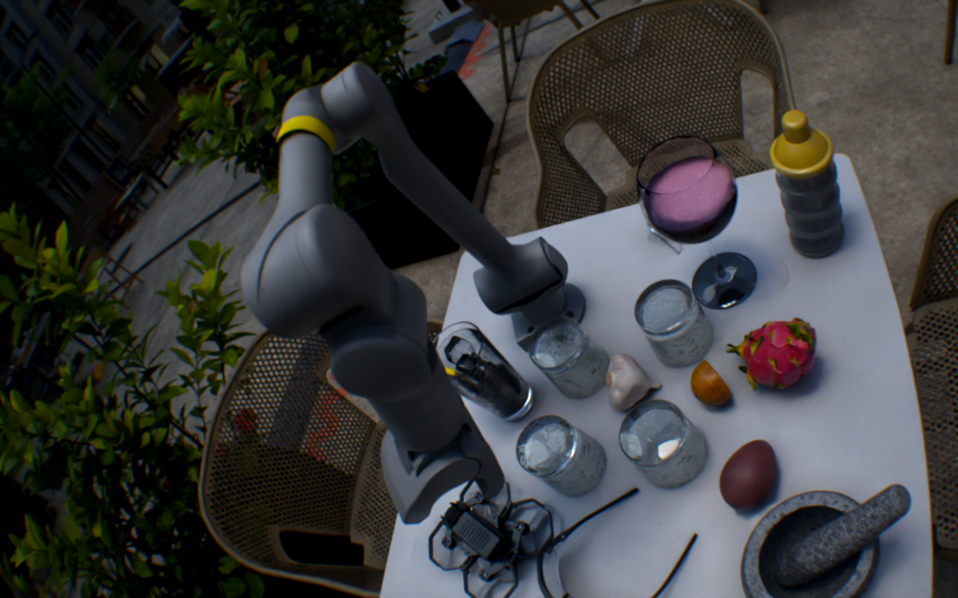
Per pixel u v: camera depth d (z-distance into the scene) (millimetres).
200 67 9103
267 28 1600
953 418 618
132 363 1224
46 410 874
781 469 504
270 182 1685
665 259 770
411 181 552
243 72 1485
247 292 301
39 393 6523
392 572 658
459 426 427
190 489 1099
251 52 1626
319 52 1811
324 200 345
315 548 1371
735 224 740
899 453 434
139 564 891
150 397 1279
